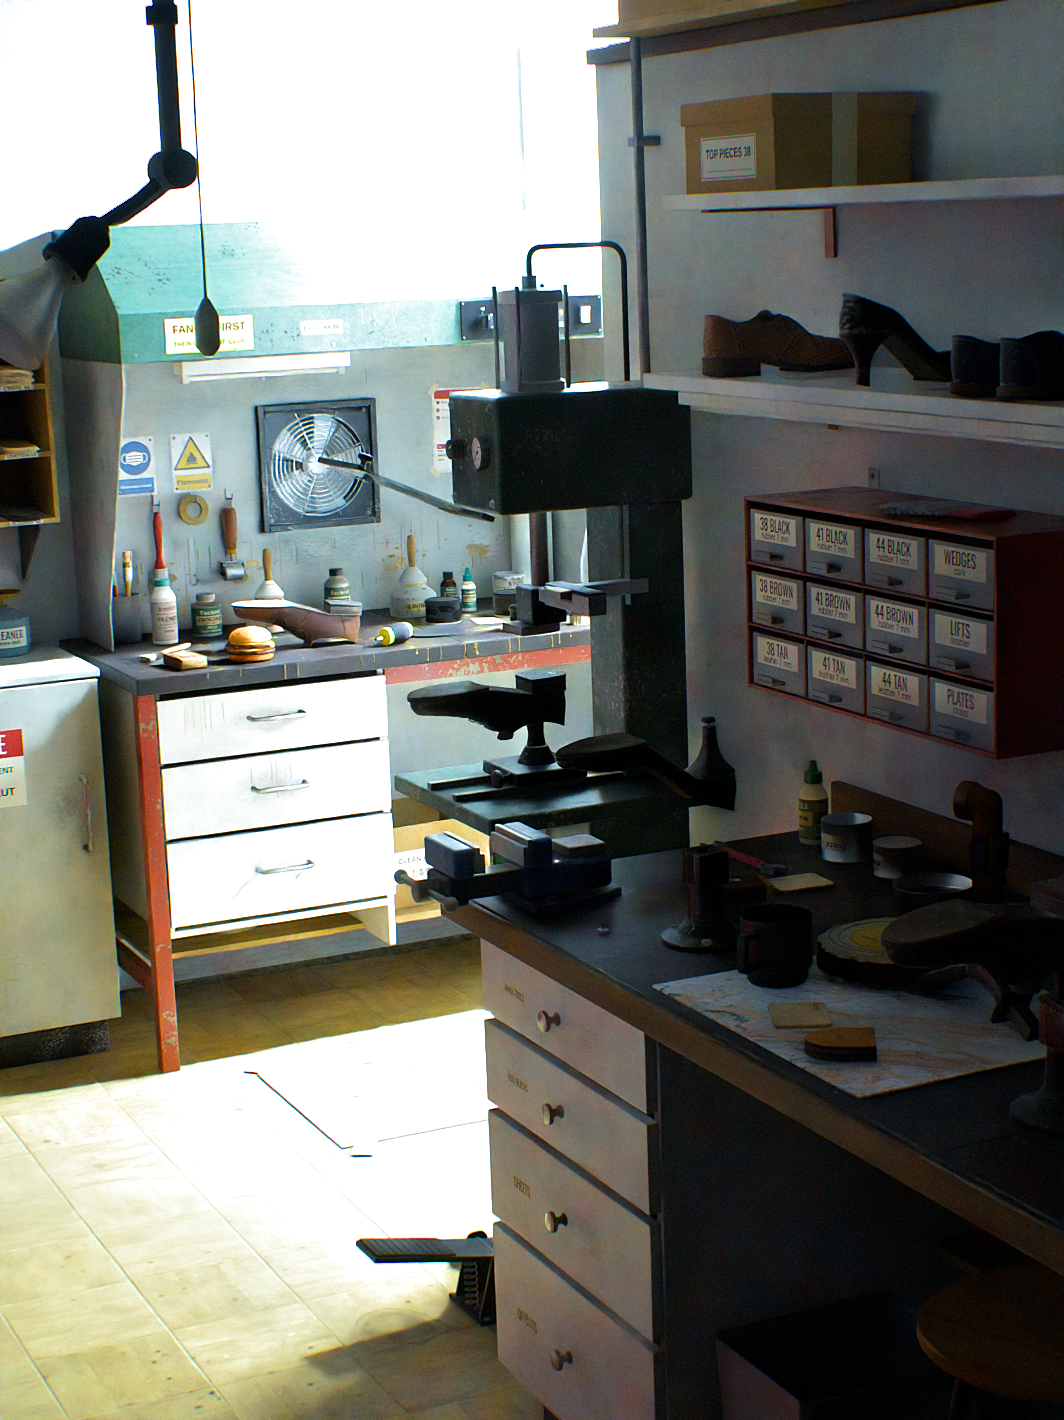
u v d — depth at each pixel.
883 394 3.136
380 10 6.022
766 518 3.639
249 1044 5.710
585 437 3.986
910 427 3.099
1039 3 3.234
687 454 4.071
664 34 4.119
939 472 3.568
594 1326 3.439
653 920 3.414
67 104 5.731
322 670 5.498
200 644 5.746
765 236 3.928
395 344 5.622
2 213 5.706
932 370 3.284
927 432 3.071
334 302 5.546
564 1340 3.539
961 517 3.293
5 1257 4.546
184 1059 5.620
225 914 5.532
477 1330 4.179
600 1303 3.436
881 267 3.642
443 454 6.195
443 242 5.809
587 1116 3.380
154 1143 5.103
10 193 5.706
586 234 6.352
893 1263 3.425
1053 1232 2.329
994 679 3.161
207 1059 5.615
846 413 3.227
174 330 5.394
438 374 6.158
